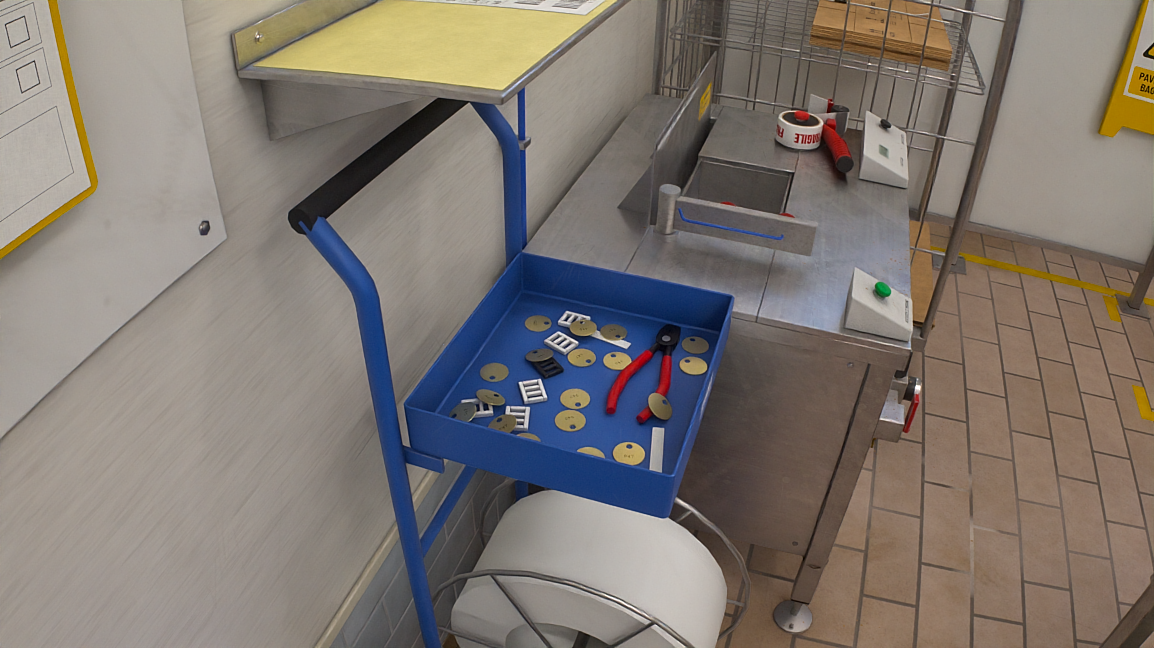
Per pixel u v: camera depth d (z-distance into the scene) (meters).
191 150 0.571
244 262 0.689
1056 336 2.323
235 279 0.681
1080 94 2.162
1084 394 2.098
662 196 1.251
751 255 1.265
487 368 0.897
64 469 0.517
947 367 2.191
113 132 0.489
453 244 1.119
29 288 0.446
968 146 2.397
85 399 0.530
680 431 0.825
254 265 0.704
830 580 1.615
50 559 0.510
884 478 1.850
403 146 0.758
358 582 1.031
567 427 0.825
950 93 2.261
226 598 0.749
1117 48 2.036
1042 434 1.967
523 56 0.623
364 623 1.067
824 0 1.975
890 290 1.104
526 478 0.764
